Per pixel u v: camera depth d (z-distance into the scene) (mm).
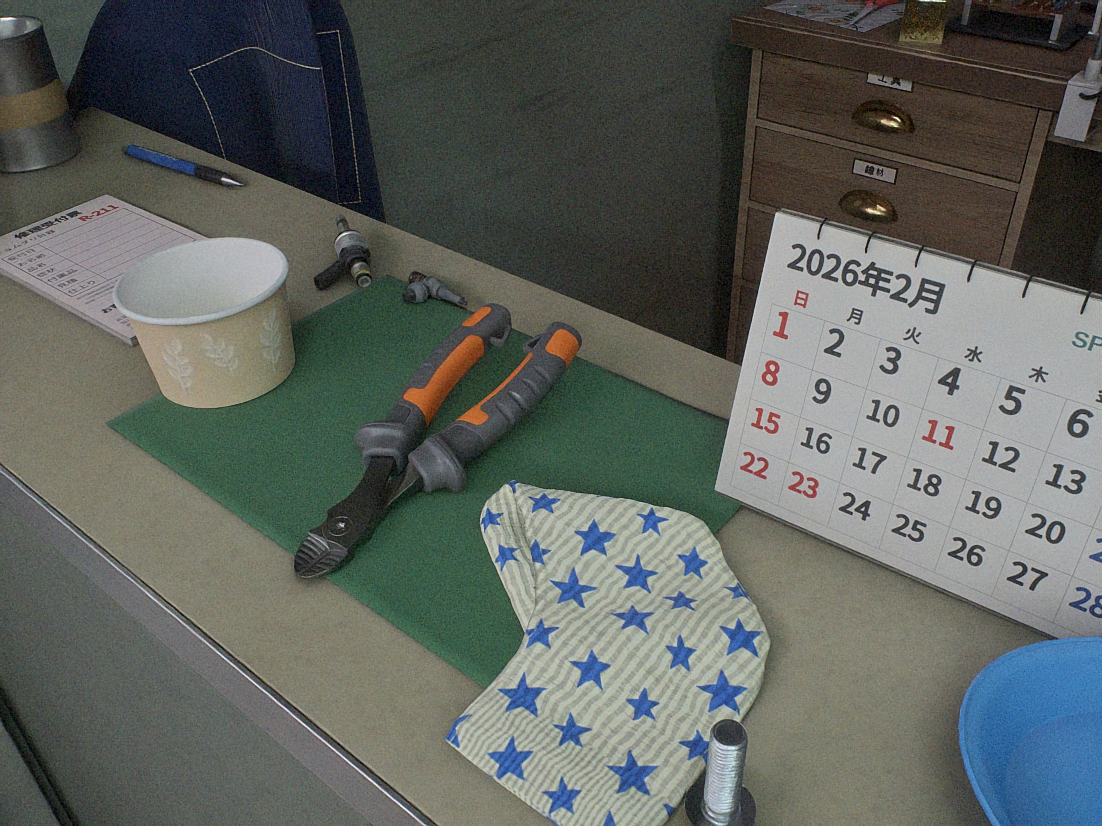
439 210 1327
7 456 513
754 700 382
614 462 493
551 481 483
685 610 400
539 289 632
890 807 345
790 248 416
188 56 934
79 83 892
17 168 798
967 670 390
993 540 403
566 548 419
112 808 930
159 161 798
